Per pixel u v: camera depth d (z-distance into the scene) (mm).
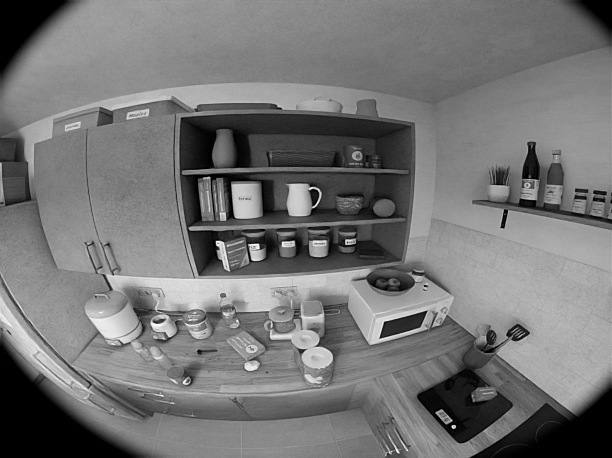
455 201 983
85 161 440
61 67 237
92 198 475
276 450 437
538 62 356
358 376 595
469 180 877
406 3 277
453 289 955
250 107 615
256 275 673
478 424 229
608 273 250
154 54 416
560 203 411
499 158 691
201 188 657
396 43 481
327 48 542
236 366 620
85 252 496
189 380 465
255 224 653
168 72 566
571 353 256
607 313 206
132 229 538
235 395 462
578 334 271
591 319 252
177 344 684
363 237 1082
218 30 380
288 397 575
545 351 359
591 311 264
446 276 1023
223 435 494
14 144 377
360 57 598
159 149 511
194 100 759
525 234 591
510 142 622
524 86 474
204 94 763
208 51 487
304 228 999
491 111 670
